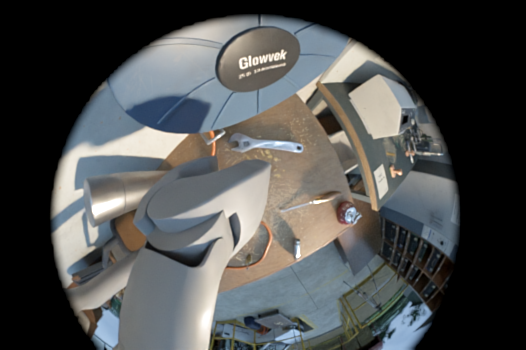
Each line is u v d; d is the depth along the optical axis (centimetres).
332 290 183.8
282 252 39.3
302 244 38.3
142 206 5.4
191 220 5.7
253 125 26.0
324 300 196.5
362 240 91.4
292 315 214.3
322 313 225.4
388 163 28.9
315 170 30.1
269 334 230.2
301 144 27.6
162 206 5.4
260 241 37.8
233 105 11.1
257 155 29.1
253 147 27.5
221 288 46.7
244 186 7.4
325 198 30.9
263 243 38.1
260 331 205.5
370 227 86.3
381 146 26.6
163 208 5.3
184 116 8.2
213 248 6.5
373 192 35.8
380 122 16.5
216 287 6.5
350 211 30.0
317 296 187.2
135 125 9.2
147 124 5.4
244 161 10.1
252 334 246.1
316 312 218.2
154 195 6.2
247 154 29.0
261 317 202.7
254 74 5.9
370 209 79.8
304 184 31.6
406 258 71.2
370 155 29.4
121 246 14.2
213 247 6.5
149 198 6.0
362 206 79.1
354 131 27.1
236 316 213.2
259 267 41.7
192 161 10.2
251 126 26.1
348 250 94.9
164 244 5.3
